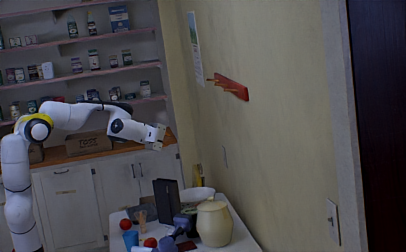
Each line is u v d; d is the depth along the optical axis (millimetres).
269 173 2197
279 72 1830
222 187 3431
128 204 4543
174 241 2520
